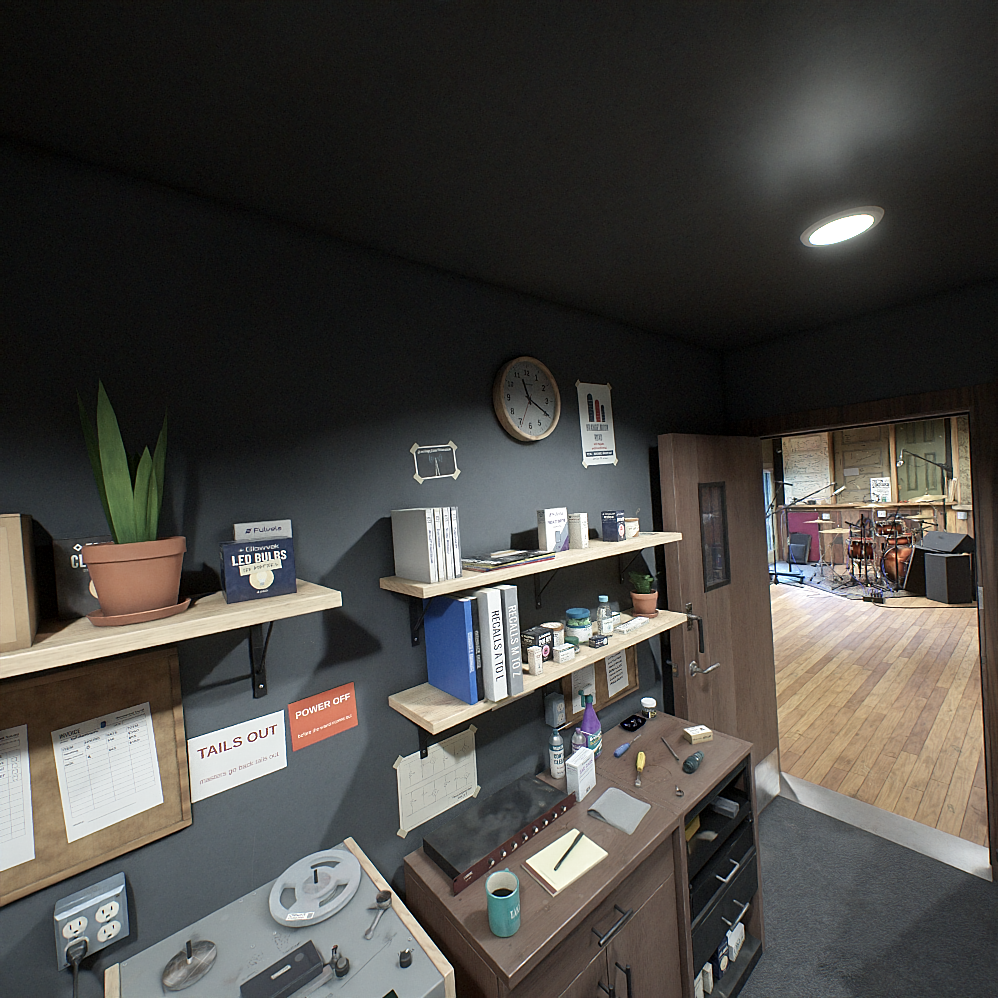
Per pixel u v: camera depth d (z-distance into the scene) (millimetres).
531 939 1071
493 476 1625
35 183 909
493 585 1349
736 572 2411
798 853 2246
